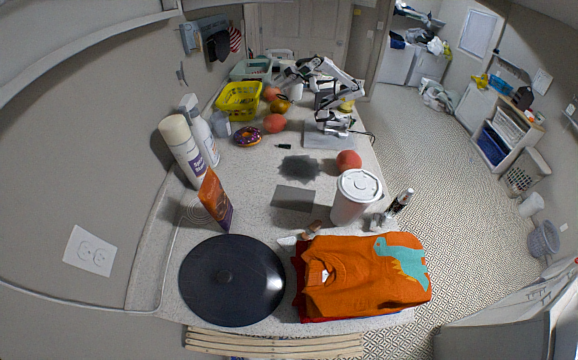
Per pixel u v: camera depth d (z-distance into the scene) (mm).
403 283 289
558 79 704
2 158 74
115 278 262
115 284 257
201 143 523
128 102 318
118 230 301
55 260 143
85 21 134
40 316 71
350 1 1432
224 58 649
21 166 106
